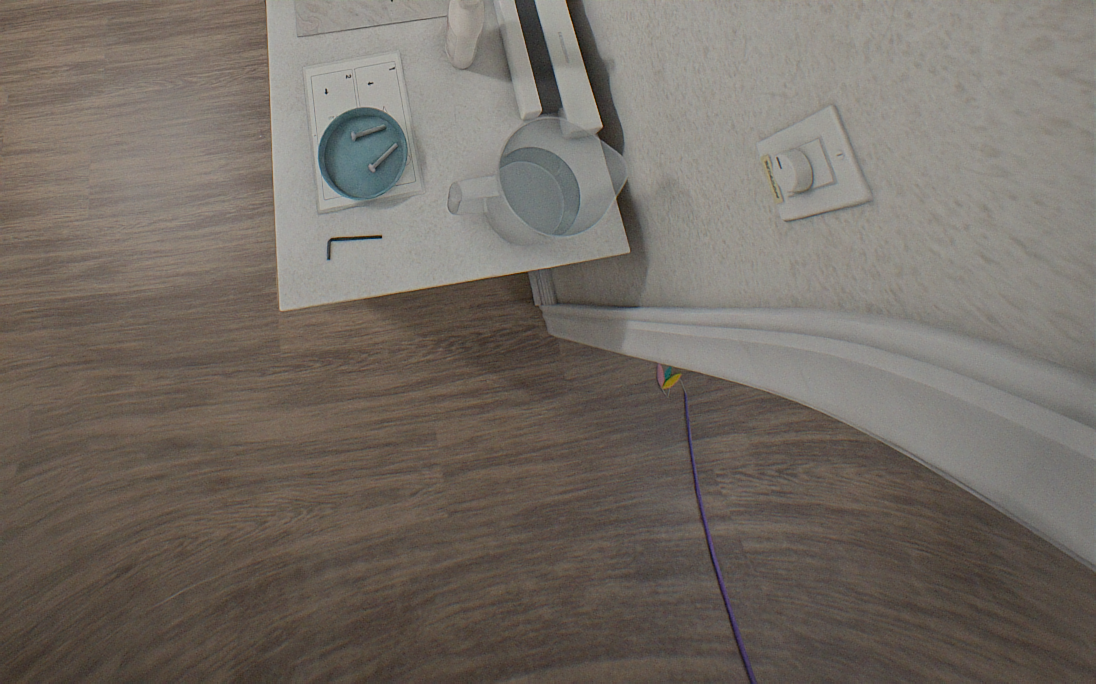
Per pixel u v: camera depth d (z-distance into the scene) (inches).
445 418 54.50
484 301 58.93
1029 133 11.99
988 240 13.07
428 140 33.49
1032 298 12.84
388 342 57.39
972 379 13.81
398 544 50.25
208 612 49.18
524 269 30.67
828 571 50.91
